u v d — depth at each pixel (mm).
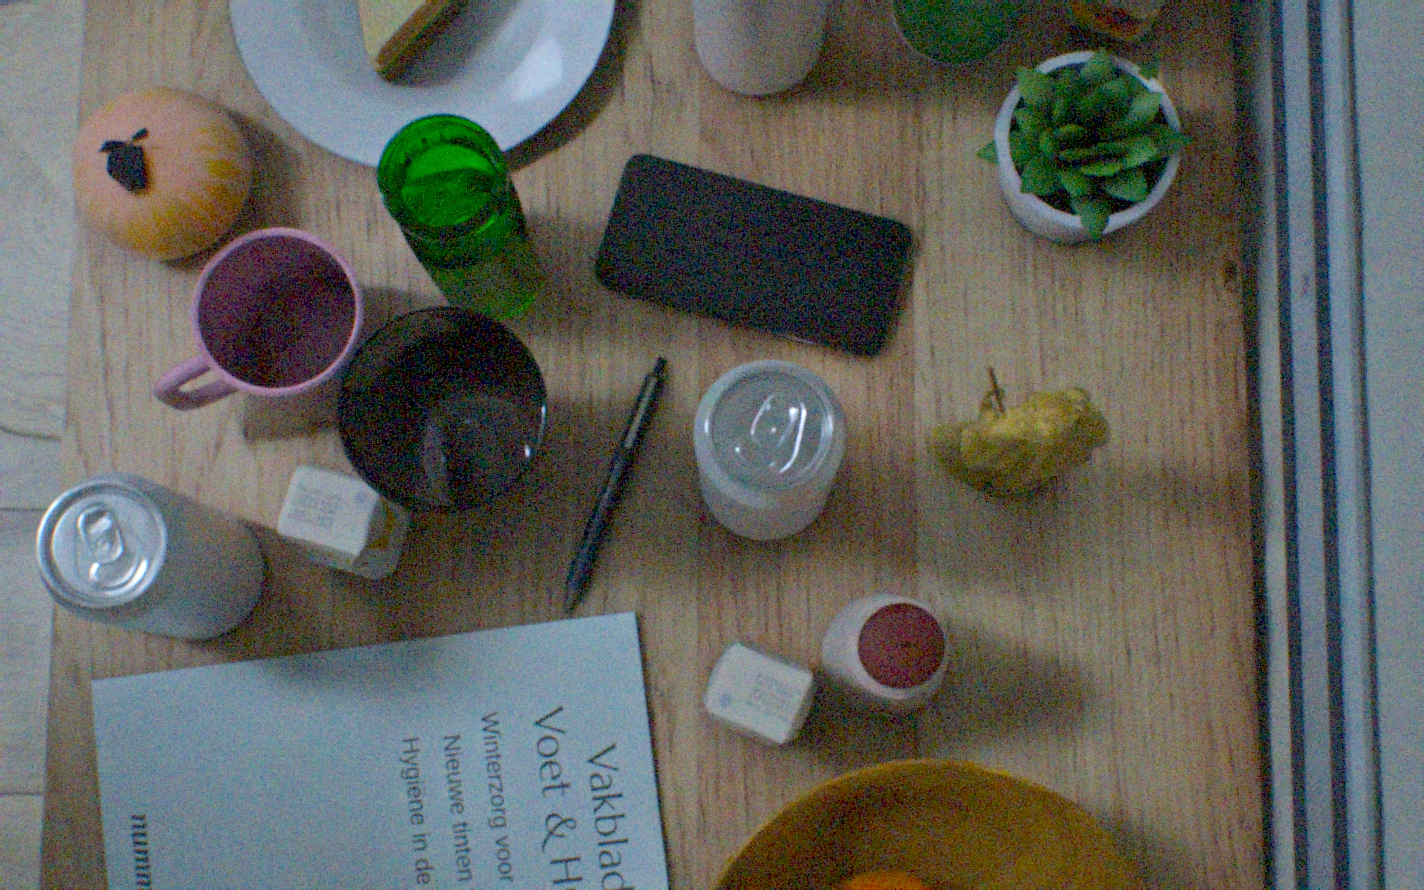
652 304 1008
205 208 967
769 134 1021
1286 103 930
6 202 1311
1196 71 1025
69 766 975
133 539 838
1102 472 995
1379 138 831
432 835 965
